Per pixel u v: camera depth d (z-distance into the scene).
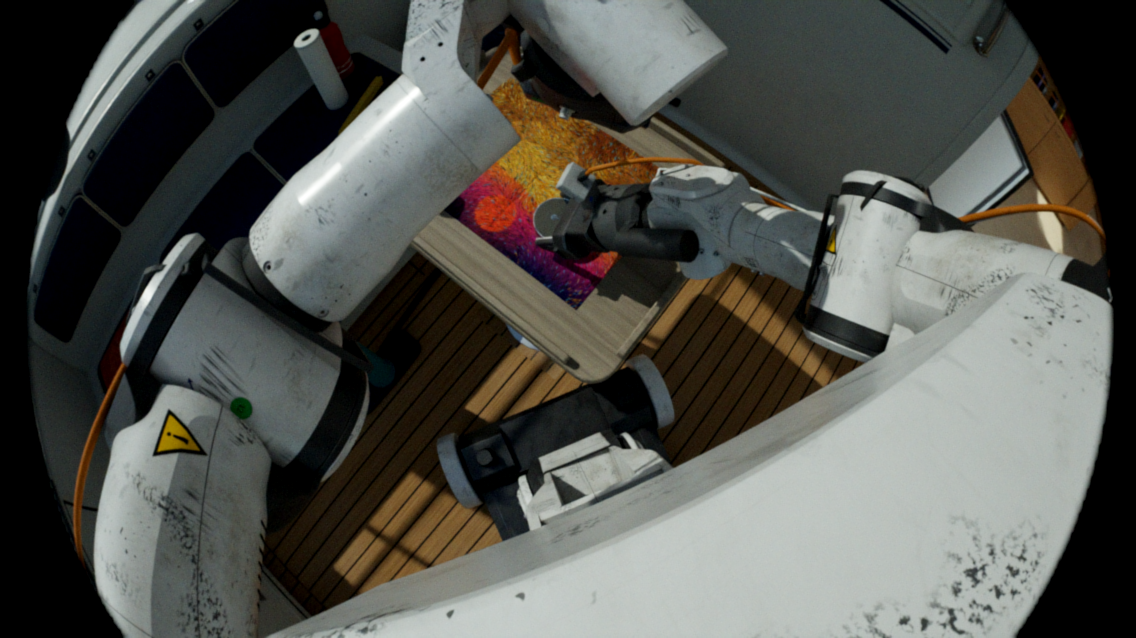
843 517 0.050
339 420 0.219
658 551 0.056
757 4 1.058
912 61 0.850
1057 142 1.342
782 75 1.214
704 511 0.059
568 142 0.826
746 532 0.054
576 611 0.051
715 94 1.469
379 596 0.095
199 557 0.122
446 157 0.203
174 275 0.161
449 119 0.194
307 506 1.287
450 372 1.415
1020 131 1.624
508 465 1.142
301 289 0.204
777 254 0.403
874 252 0.288
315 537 1.261
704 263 0.547
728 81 1.382
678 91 0.221
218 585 0.121
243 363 0.184
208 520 0.136
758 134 1.486
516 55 0.266
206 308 0.172
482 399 1.396
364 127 0.195
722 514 0.057
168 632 0.085
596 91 0.242
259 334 0.193
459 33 0.186
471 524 1.297
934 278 0.240
